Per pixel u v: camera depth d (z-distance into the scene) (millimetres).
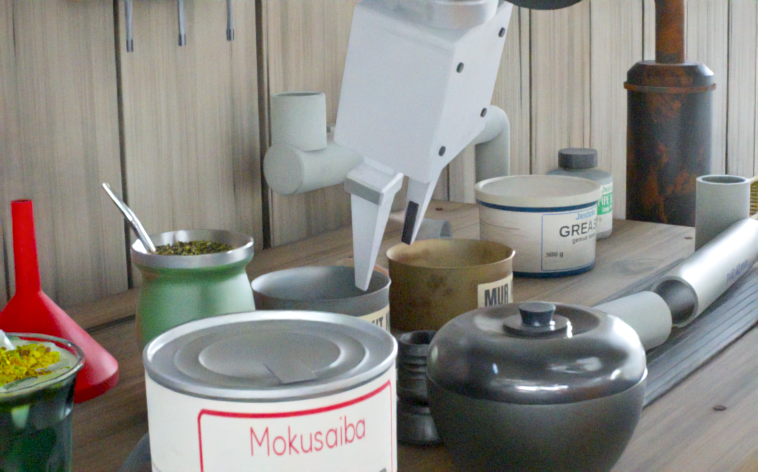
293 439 474
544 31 1792
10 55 1063
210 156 1276
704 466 752
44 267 1117
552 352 662
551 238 1189
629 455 775
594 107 1942
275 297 936
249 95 1314
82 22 1124
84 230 1151
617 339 681
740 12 2412
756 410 841
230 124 1295
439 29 697
